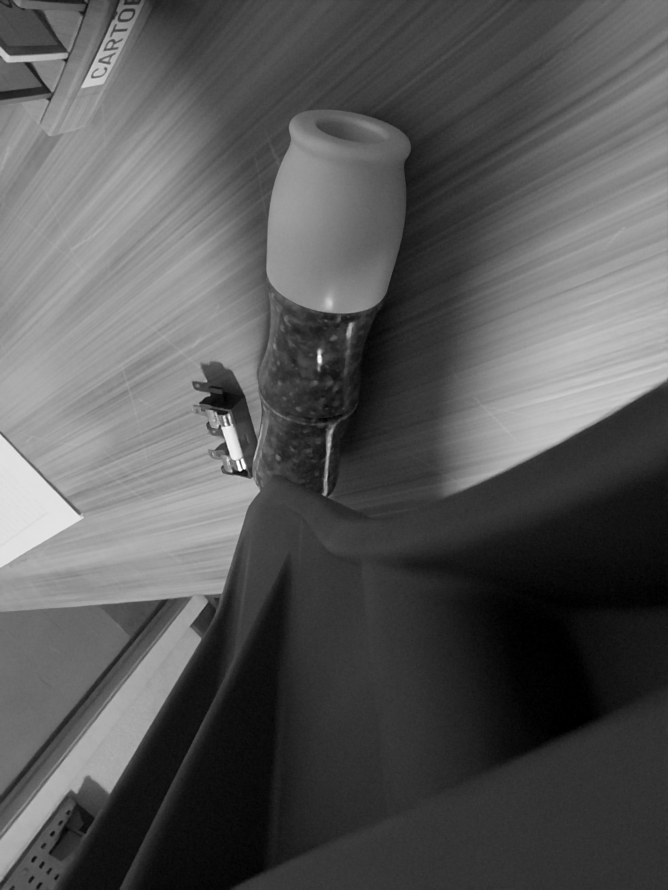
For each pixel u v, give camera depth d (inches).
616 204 5.33
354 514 2.64
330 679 2.41
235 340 8.58
